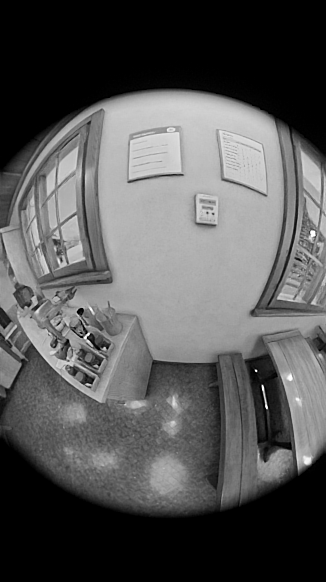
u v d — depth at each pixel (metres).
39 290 0.634
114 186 0.206
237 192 0.186
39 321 0.413
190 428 0.516
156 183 0.212
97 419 0.477
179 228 0.332
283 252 0.256
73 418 0.352
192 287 0.492
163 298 0.553
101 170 0.130
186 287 0.496
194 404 0.746
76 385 0.248
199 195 0.217
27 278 0.422
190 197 0.244
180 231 0.339
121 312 0.665
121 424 0.510
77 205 0.210
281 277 0.336
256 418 0.398
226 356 0.799
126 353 0.506
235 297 0.493
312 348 0.452
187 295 0.524
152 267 0.449
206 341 0.775
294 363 0.321
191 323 0.653
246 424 0.261
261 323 0.594
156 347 0.917
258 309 0.473
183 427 0.533
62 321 0.498
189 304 0.559
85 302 0.656
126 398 0.427
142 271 0.466
